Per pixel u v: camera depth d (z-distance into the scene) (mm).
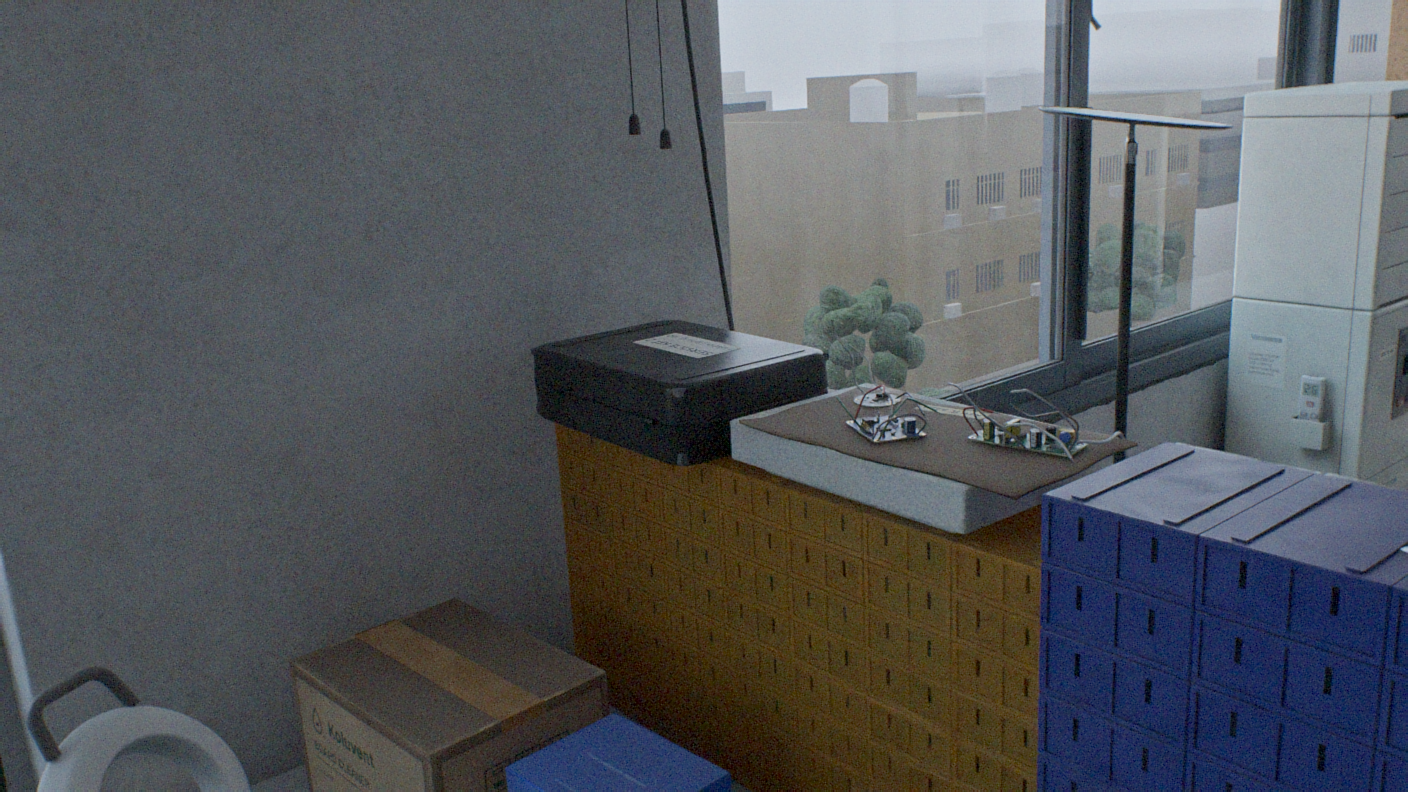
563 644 1565
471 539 1450
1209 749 796
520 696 1101
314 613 1337
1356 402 2540
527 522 1497
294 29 1218
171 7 1142
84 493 1164
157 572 1221
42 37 1079
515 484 1477
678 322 1433
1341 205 2482
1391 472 2681
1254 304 2665
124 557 1198
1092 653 850
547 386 1318
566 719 1110
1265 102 2557
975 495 941
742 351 1267
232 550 1266
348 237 1290
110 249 1143
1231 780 788
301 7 1219
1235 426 2757
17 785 1273
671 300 1585
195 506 1234
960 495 936
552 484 1512
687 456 1160
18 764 1270
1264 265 2630
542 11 1394
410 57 1301
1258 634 750
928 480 960
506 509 1475
